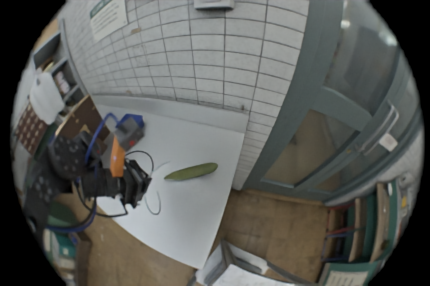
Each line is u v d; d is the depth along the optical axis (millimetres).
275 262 739
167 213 325
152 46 323
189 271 719
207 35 271
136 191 198
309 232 865
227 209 1090
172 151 453
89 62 401
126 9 188
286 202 1092
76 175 94
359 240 355
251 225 990
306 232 872
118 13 191
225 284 215
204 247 271
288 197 1122
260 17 194
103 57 373
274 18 184
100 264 518
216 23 237
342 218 838
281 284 190
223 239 859
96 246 659
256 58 290
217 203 348
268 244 863
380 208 261
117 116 588
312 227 890
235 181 1025
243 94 399
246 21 214
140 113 588
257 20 203
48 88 233
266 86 348
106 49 334
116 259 648
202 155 443
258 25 214
